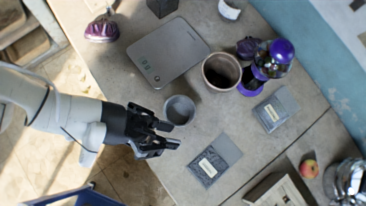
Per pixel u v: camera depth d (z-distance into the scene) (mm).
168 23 707
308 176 619
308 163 625
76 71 1521
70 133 335
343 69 608
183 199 612
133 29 708
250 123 682
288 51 483
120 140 377
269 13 743
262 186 604
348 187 549
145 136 407
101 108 355
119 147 1444
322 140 698
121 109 380
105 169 1403
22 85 285
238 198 629
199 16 746
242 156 657
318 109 722
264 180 635
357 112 643
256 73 587
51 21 1248
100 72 665
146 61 669
